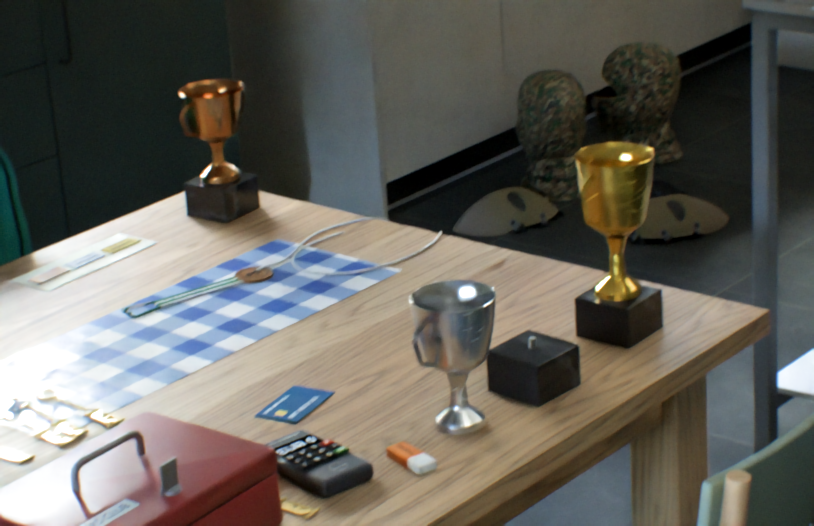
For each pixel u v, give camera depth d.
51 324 2.662
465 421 2.290
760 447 3.607
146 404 2.418
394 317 2.610
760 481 2.065
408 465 2.220
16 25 4.322
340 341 2.552
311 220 2.957
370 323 2.598
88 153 4.537
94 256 2.869
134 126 4.624
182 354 2.544
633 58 5.300
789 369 3.639
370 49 4.941
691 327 2.522
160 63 4.648
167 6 4.632
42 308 2.714
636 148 2.475
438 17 5.106
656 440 2.565
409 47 5.045
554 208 5.064
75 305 2.716
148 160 4.675
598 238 4.926
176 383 2.468
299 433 2.275
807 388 3.564
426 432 2.303
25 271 2.843
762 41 3.347
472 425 2.289
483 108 5.309
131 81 4.592
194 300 2.703
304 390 2.421
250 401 2.407
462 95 5.234
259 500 2.091
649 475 2.590
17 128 4.374
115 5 4.516
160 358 2.537
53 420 2.387
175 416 2.383
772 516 2.109
